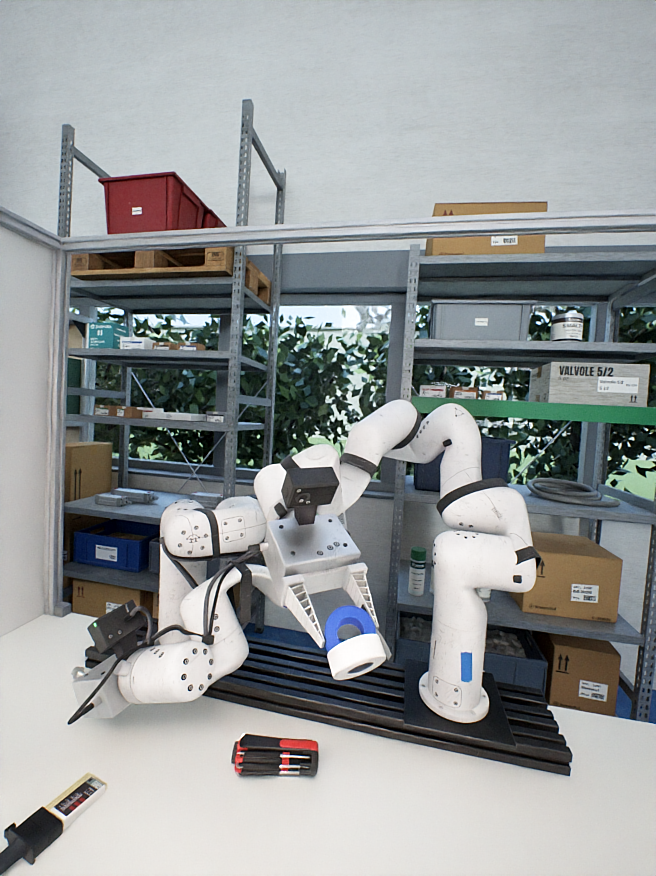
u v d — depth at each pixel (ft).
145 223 5.487
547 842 1.596
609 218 2.198
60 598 3.176
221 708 2.256
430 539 6.669
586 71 5.939
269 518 1.797
